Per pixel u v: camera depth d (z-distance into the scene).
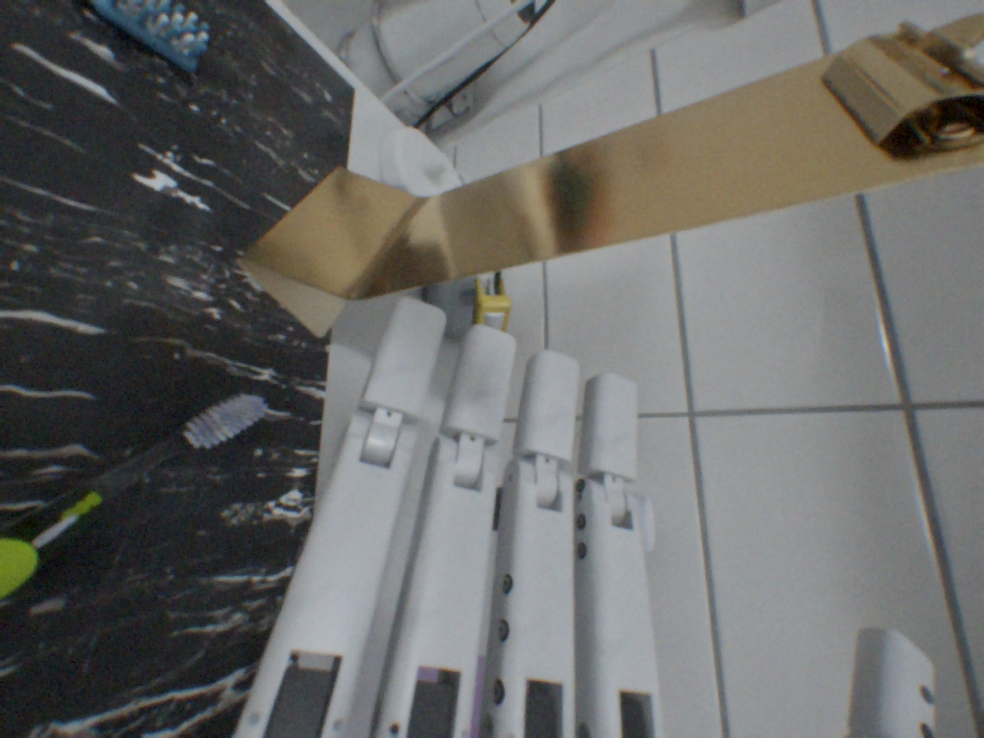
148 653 0.122
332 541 0.067
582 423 0.109
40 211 0.112
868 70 0.100
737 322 0.248
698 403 0.251
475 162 0.400
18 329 0.106
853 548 0.201
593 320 0.300
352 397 0.202
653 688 0.076
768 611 0.214
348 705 0.058
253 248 0.160
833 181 0.087
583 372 0.296
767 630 0.213
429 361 0.090
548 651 0.072
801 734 0.199
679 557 0.241
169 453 0.132
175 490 0.133
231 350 0.153
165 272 0.137
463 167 0.408
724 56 0.285
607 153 0.147
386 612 0.206
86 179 0.122
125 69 0.133
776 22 0.270
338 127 0.212
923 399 0.198
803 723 0.199
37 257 0.111
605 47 0.345
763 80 0.132
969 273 0.198
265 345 0.165
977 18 0.085
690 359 0.259
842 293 0.223
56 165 0.116
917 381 0.200
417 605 0.067
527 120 0.373
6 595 0.100
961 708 0.174
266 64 0.179
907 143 0.085
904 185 0.218
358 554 0.067
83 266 0.119
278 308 0.171
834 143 0.095
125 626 0.118
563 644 0.073
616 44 0.340
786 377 0.230
